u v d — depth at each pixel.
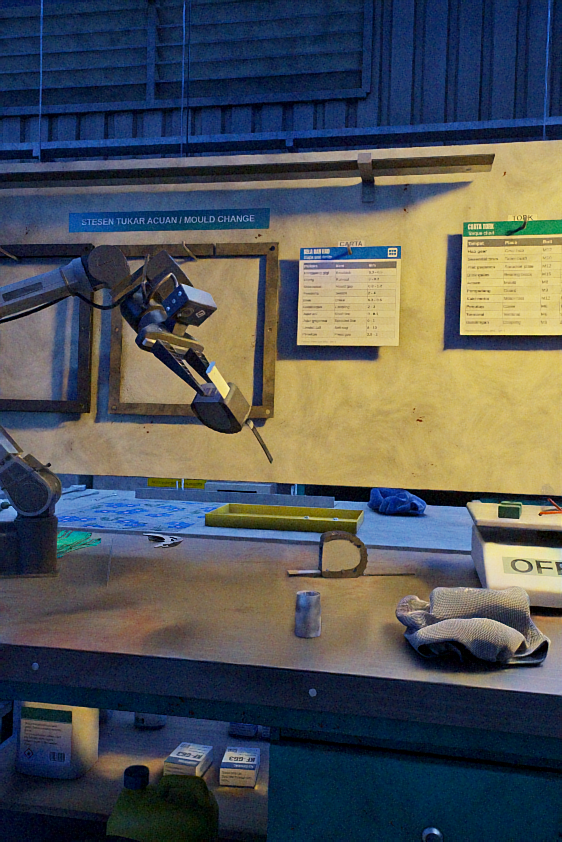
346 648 0.791
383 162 1.269
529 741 0.725
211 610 0.927
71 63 4.637
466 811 0.737
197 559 1.244
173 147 4.128
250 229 1.410
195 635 0.823
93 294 1.463
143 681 0.754
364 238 1.368
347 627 0.869
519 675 0.724
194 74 4.487
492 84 4.119
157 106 4.454
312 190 1.387
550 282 1.286
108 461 1.463
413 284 1.351
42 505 1.081
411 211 1.352
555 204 1.305
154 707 0.798
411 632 0.832
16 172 1.390
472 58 4.139
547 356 1.306
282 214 1.398
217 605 0.952
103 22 4.583
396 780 0.750
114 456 1.460
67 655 0.770
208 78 4.405
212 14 4.451
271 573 1.150
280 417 1.397
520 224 1.296
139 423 1.451
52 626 0.846
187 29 4.459
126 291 1.134
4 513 1.733
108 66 4.526
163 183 1.414
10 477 1.077
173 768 1.758
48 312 1.489
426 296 1.346
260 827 1.579
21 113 4.622
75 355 1.477
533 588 0.951
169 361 1.034
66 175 1.388
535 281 1.290
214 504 1.985
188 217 1.433
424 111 4.187
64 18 4.603
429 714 0.700
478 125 3.762
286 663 0.738
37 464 1.151
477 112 4.132
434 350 1.343
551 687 0.695
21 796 1.686
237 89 4.433
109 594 0.996
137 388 1.452
